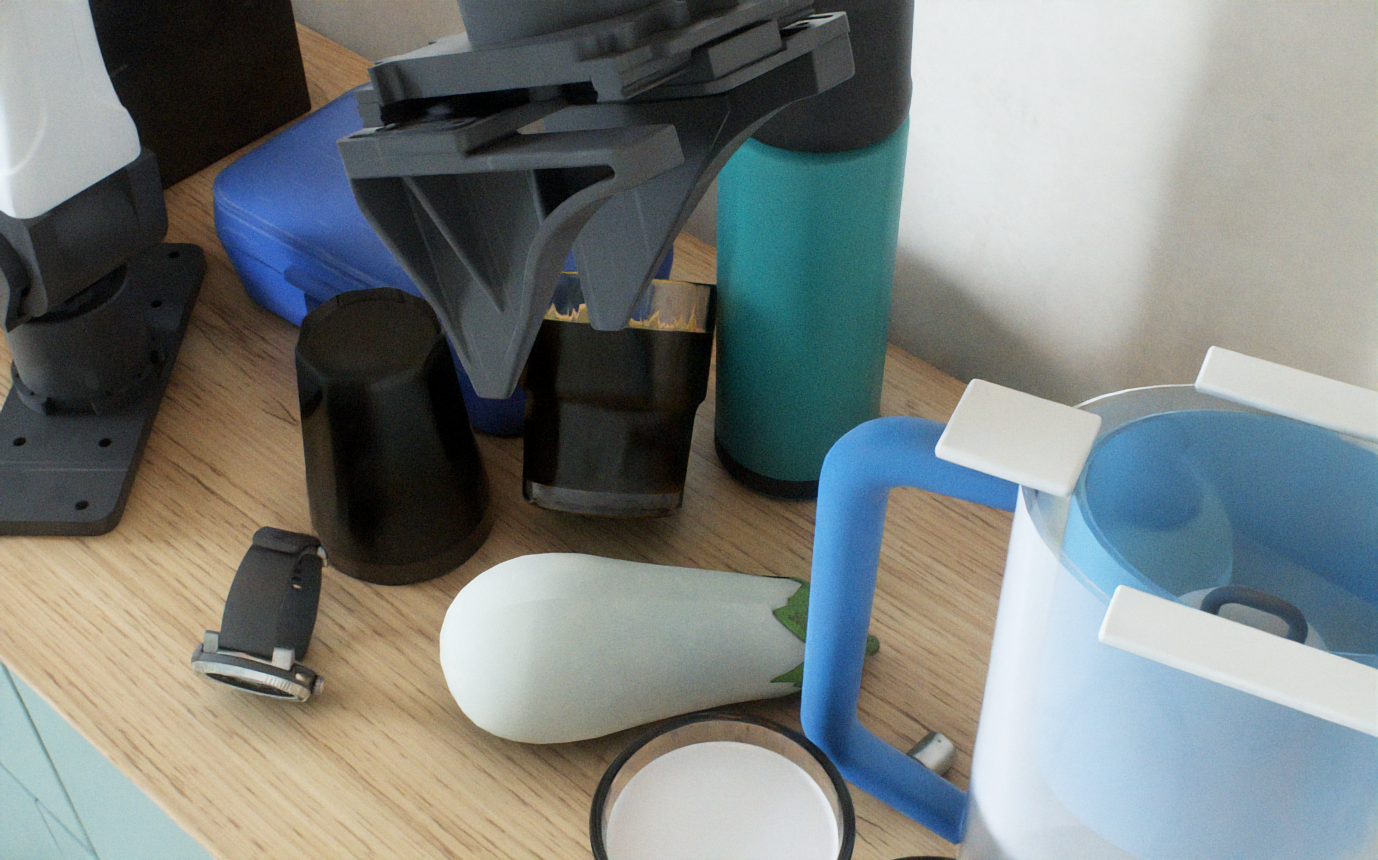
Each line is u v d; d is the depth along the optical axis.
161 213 0.754
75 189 0.708
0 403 0.830
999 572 0.755
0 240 0.716
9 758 0.889
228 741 0.690
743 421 0.759
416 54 0.438
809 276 0.686
